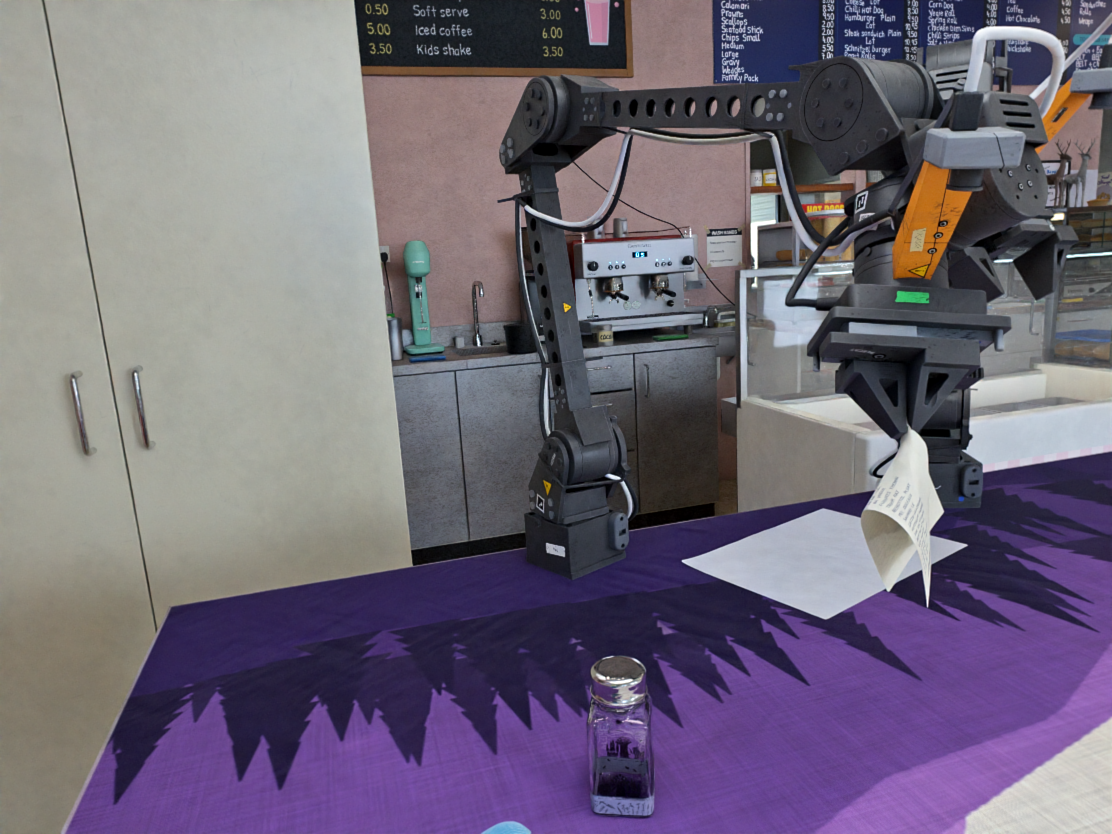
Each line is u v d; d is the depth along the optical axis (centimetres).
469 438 320.7
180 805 56.3
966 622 76.2
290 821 53.9
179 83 120.9
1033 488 115.5
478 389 318.1
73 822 55.2
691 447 351.4
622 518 95.6
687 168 392.9
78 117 117.9
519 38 355.9
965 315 45.8
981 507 108.7
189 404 129.7
